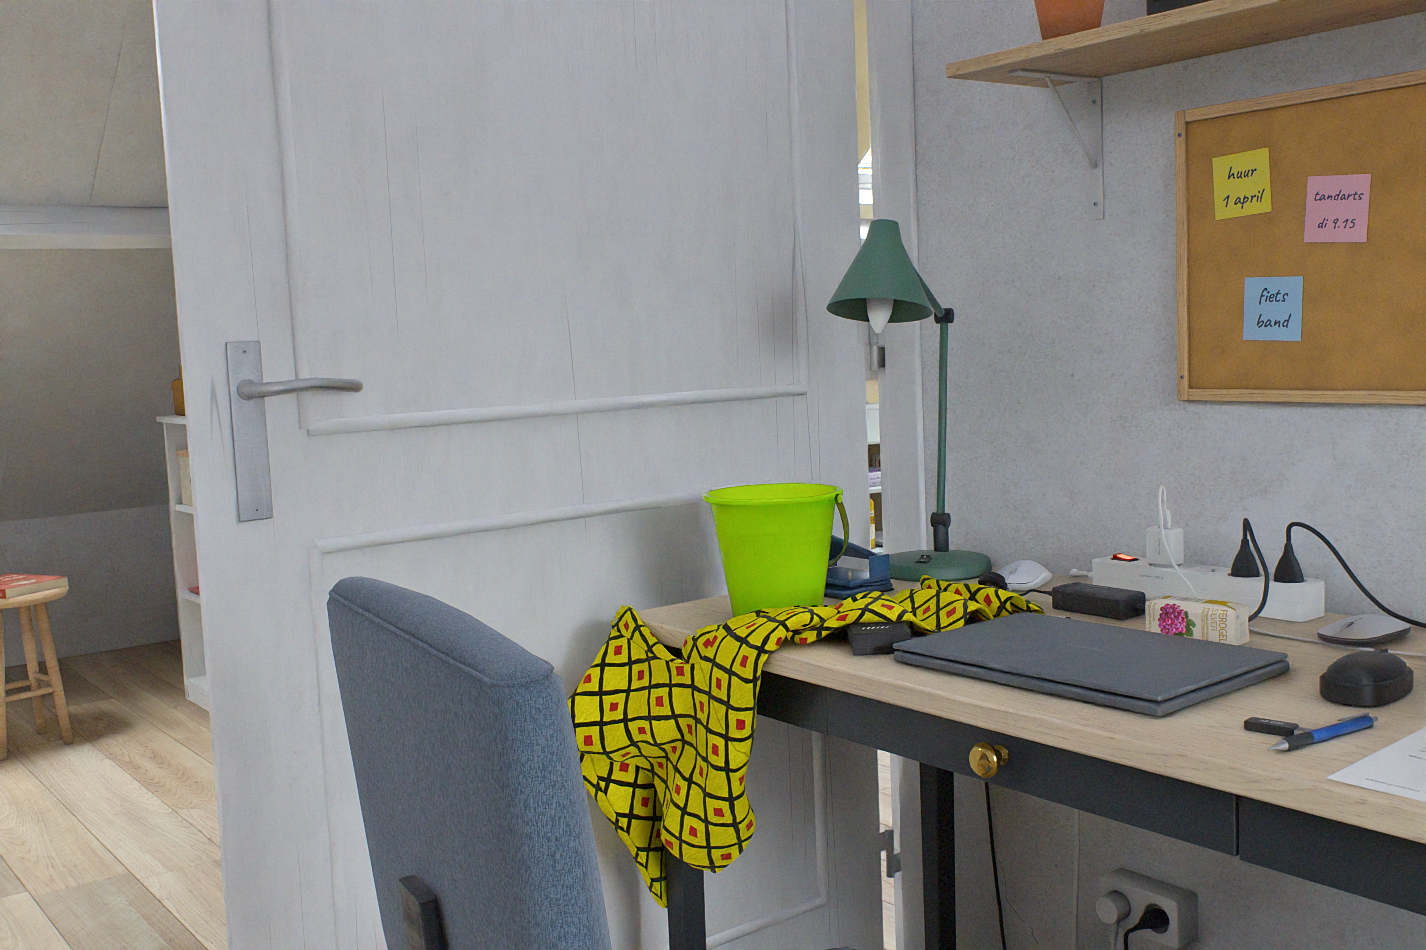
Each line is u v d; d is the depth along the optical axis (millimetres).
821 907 2222
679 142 1977
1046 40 1684
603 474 1927
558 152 1857
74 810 3446
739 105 2039
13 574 4106
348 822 1723
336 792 1702
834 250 2167
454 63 1759
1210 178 1739
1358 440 1632
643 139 1939
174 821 3334
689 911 1822
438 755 904
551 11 1840
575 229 1879
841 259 2177
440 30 1745
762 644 1561
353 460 1703
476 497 1809
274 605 1652
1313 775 1076
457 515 1793
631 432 1952
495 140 1799
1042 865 2074
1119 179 1857
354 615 1052
